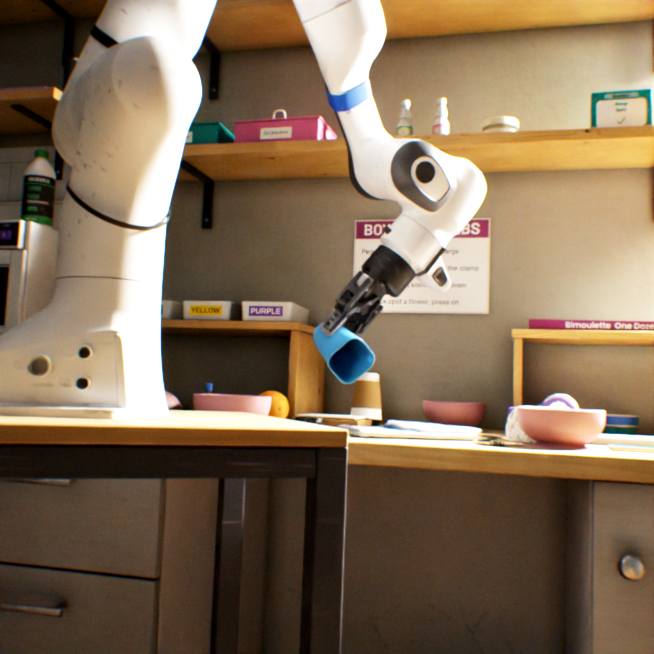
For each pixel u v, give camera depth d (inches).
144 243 31.44
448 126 62.19
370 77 69.47
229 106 72.63
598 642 39.48
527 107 65.70
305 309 63.82
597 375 62.05
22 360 29.16
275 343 69.05
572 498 53.60
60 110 33.45
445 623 61.97
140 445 25.78
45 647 47.05
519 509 61.48
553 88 65.32
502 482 62.02
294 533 65.78
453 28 66.58
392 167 44.09
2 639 47.82
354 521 64.63
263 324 59.45
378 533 64.03
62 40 78.01
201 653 52.49
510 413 49.37
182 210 72.70
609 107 58.50
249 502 61.45
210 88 72.92
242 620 60.27
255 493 62.82
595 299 62.70
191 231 72.25
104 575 46.64
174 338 71.53
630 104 58.07
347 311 44.54
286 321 59.54
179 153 32.07
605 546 39.87
